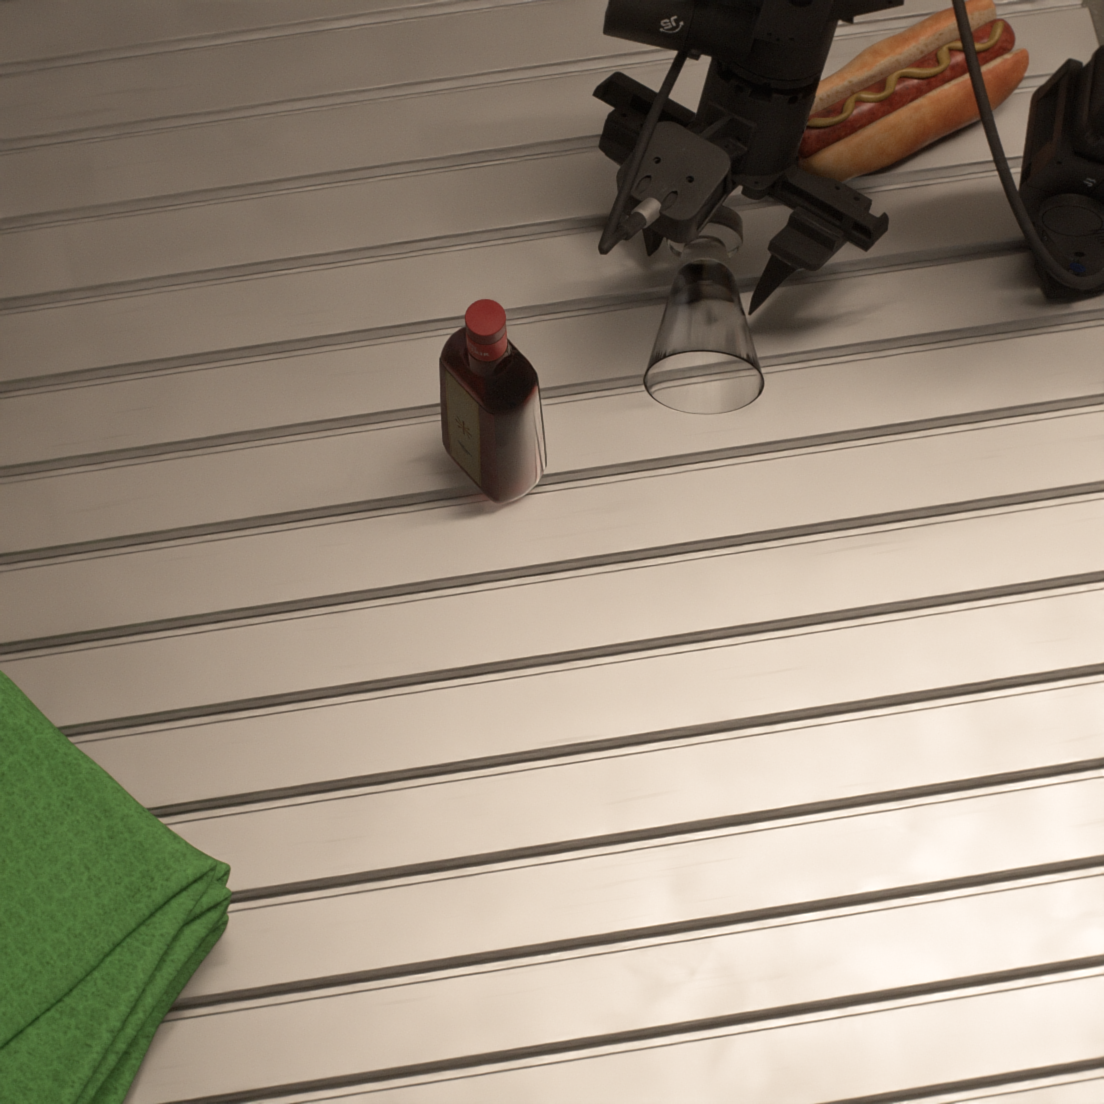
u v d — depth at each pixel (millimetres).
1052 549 1464
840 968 1378
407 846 1402
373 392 1498
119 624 1447
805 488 1477
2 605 1451
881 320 1515
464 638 1444
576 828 1406
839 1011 1382
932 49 1536
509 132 1559
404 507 1485
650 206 1344
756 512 1471
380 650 1442
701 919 1389
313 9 1590
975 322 1514
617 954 1381
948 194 1544
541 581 1458
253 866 1398
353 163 1551
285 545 1464
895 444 1487
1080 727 1426
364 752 1421
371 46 1580
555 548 1464
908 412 1494
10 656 1453
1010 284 1523
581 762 1419
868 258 1529
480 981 1376
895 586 1456
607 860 1399
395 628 1446
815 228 1418
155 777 1416
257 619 1461
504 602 1452
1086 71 1388
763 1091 1355
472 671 1444
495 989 1374
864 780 1415
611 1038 1371
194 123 1573
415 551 1463
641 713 1429
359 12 1589
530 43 1581
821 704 1431
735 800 1411
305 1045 1364
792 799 1412
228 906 1343
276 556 1462
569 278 1524
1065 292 1514
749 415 1493
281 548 1463
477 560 1461
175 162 1552
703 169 1354
